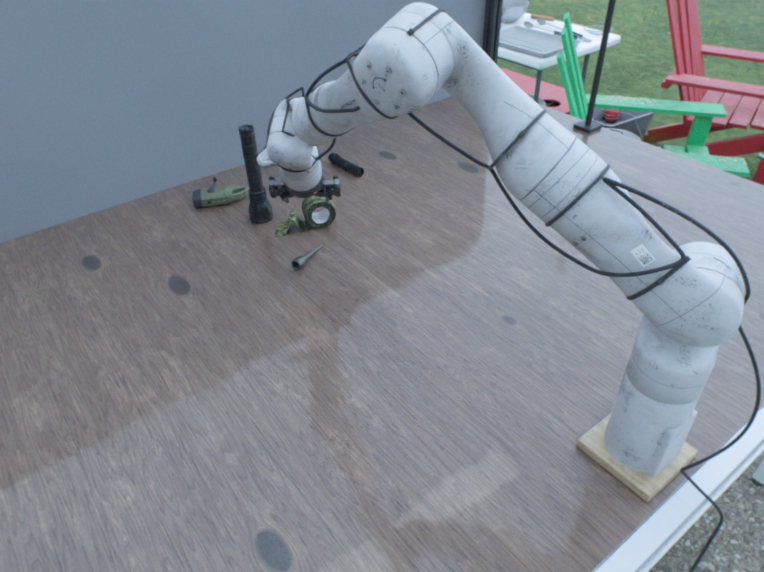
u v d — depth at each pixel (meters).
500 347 1.039
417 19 0.618
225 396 0.967
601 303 1.126
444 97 1.984
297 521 0.789
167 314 1.136
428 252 1.276
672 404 0.729
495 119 0.645
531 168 0.624
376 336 1.071
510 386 0.967
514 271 1.214
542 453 0.863
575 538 0.759
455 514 0.790
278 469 0.854
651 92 4.324
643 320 0.746
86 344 1.075
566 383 0.969
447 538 0.764
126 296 1.184
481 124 0.670
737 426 0.891
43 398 0.974
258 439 0.897
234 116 1.554
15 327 1.118
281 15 1.499
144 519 0.797
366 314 1.120
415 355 1.029
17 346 1.076
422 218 1.387
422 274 1.214
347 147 1.707
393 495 0.815
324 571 0.735
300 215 1.413
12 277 1.246
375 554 0.750
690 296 0.621
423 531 0.773
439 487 0.823
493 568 0.732
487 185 1.505
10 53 1.192
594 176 0.620
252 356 1.039
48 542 0.775
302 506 0.806
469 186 1.503
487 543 0.757
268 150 0.900
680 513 0.786
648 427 0.763
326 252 1.287
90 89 1.313
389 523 0.783
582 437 0.864
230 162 1.612
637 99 2.711
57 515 0.805
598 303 1.126
